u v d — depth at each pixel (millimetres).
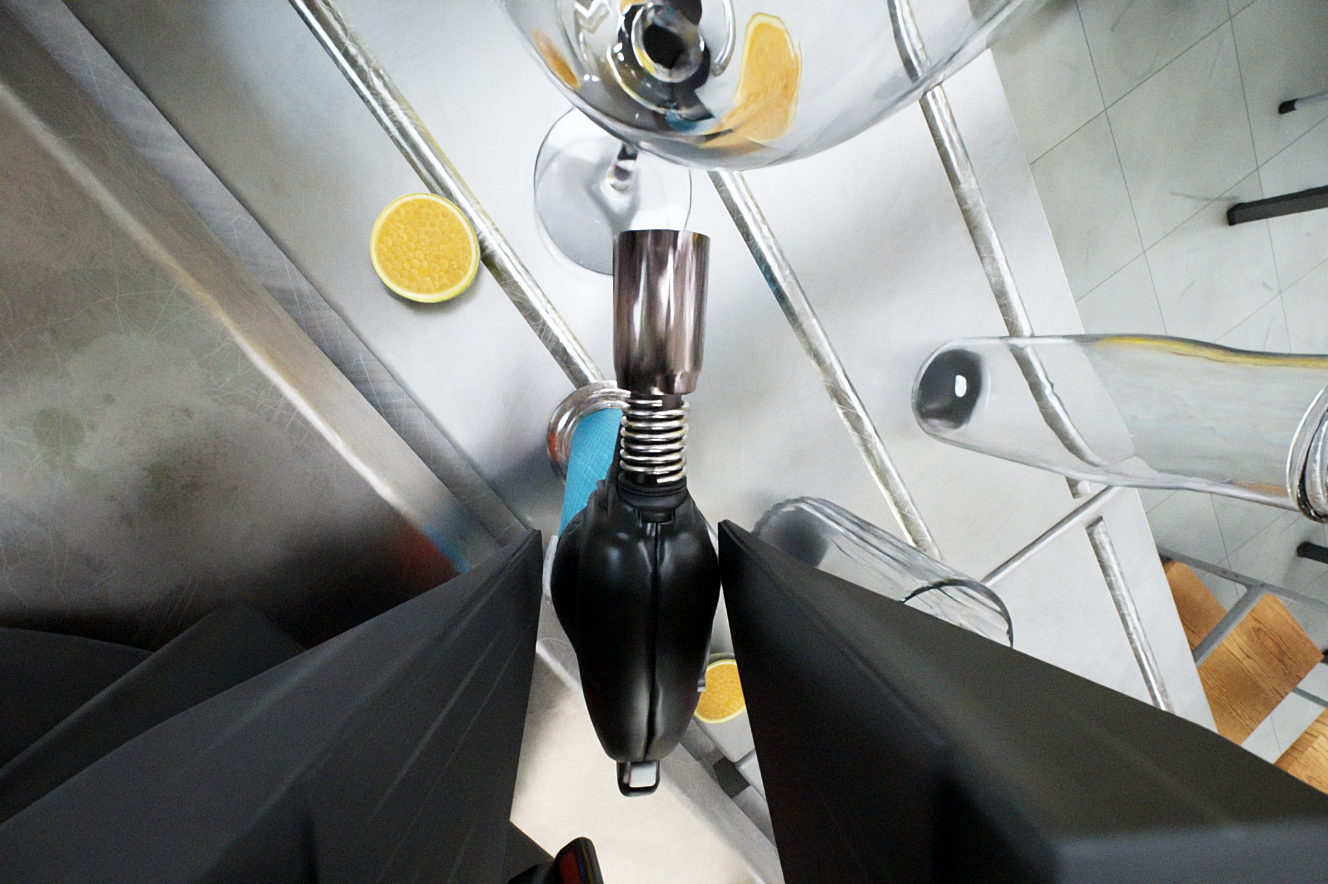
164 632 154
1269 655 1324
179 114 165
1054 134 1116
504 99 181
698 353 66
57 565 143
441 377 200
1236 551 1576
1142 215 1211
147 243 130
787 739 64
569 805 200
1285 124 1227
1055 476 275
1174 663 335
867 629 51
